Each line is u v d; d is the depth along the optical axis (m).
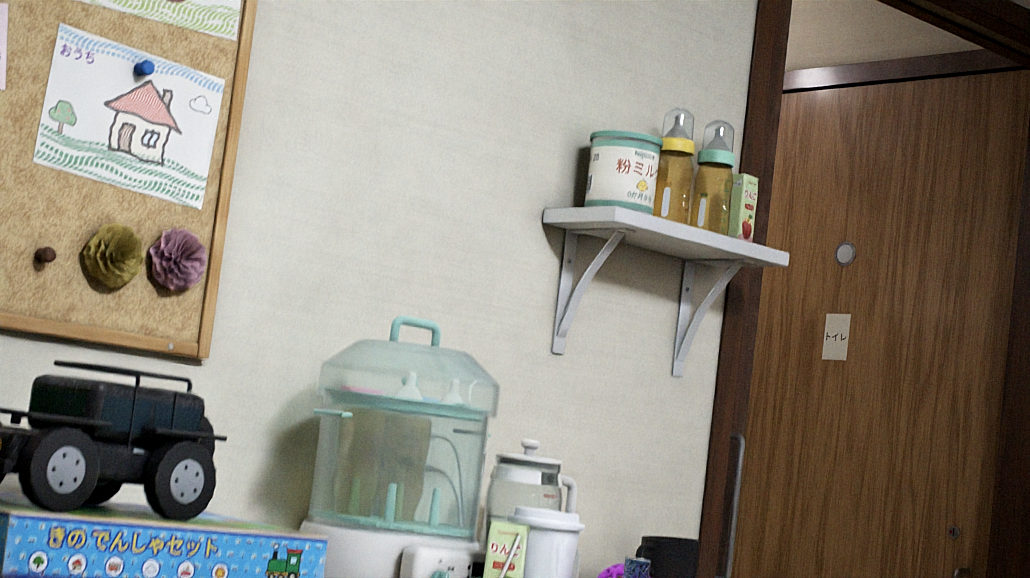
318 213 2.271
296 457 2.253
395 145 2.353
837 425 3.986
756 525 4.124
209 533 1.720
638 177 2.483
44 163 2.002
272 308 2.226
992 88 3.803
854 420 3.951
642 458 2.675
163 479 1.748
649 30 2.675
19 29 1.981
